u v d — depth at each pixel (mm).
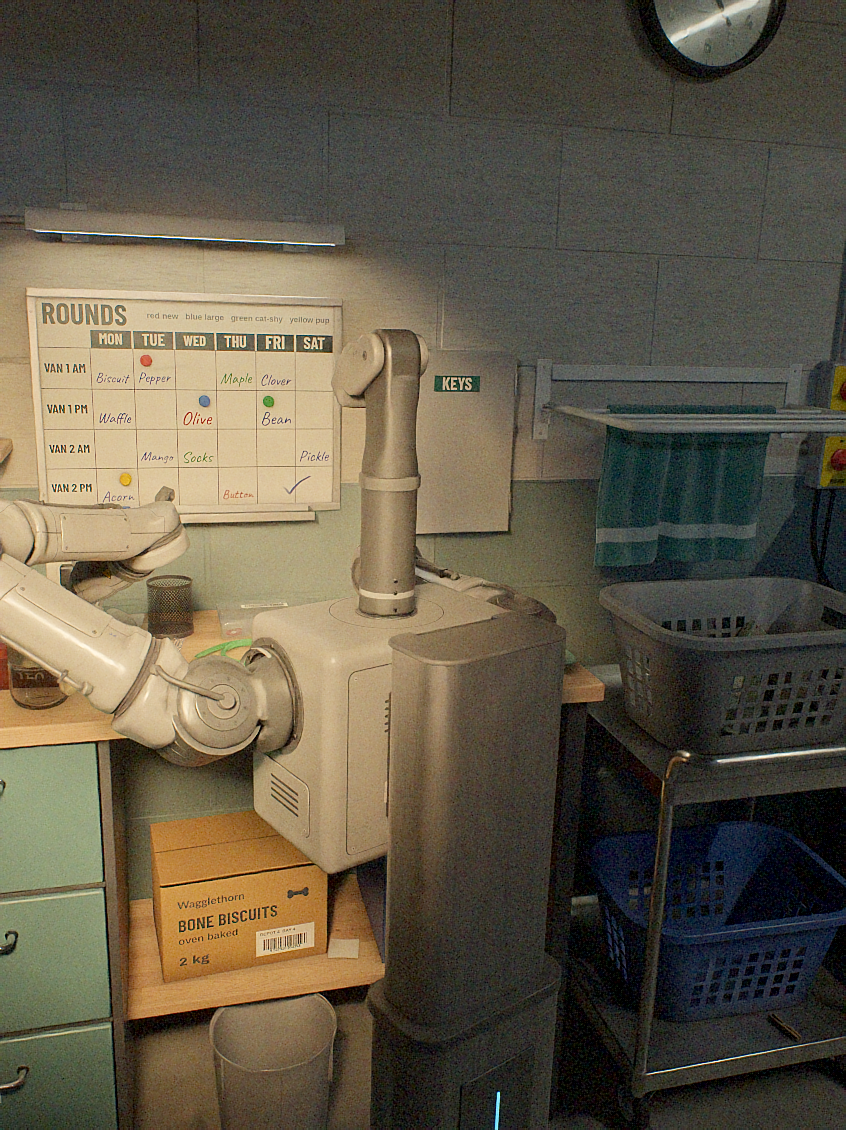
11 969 1510
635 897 2152
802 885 2089
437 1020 990
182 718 946
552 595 2145
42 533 1035
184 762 1002
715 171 2001
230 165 1763
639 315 2036
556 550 2120
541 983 1060
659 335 2058
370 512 1043
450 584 1308
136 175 1727
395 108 1811
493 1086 1037
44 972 1526
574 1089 1947
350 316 1884
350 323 1887
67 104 1673
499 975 1030
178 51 1696
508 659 935
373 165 1826
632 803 2337
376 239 1861
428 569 1358
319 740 986
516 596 1226
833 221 2096
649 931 1693
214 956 1807
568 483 2088
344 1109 1881
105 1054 1588
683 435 1968
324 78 1768
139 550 1190
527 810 999
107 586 1308
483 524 1976
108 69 1676
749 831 2197
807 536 2278
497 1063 1036
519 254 1938
